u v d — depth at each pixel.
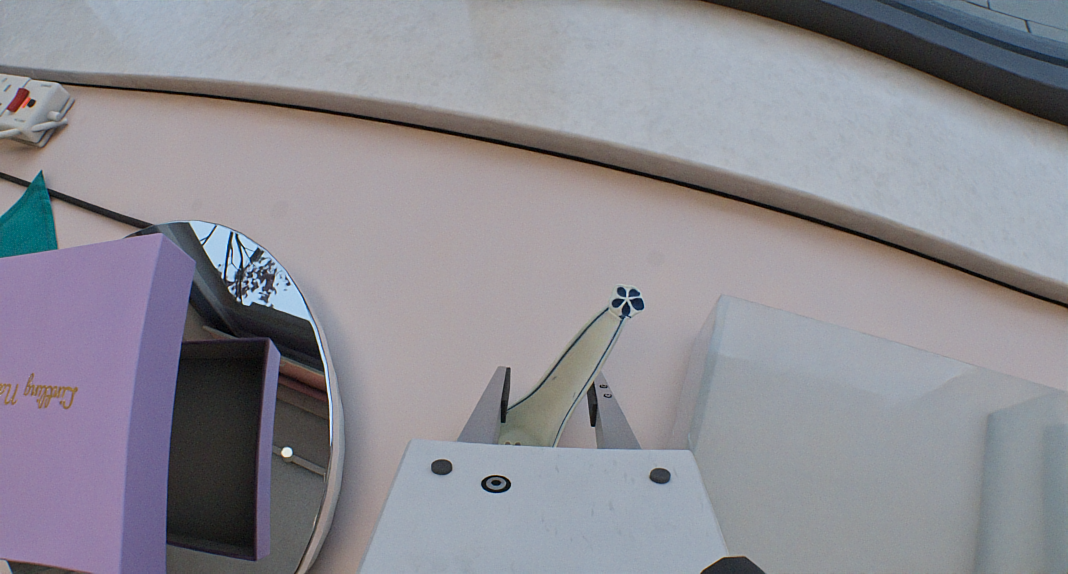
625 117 0.322
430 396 0.288
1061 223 0.269
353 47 0.369
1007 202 0.279
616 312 0.238
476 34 0.361
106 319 0.189
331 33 0.379
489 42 0.357
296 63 0.369
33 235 0.365
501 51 0.352
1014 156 0.292
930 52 0.311
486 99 0.336
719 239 0.310
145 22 0.433
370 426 0.284
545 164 0.339
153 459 0.181
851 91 0.321
